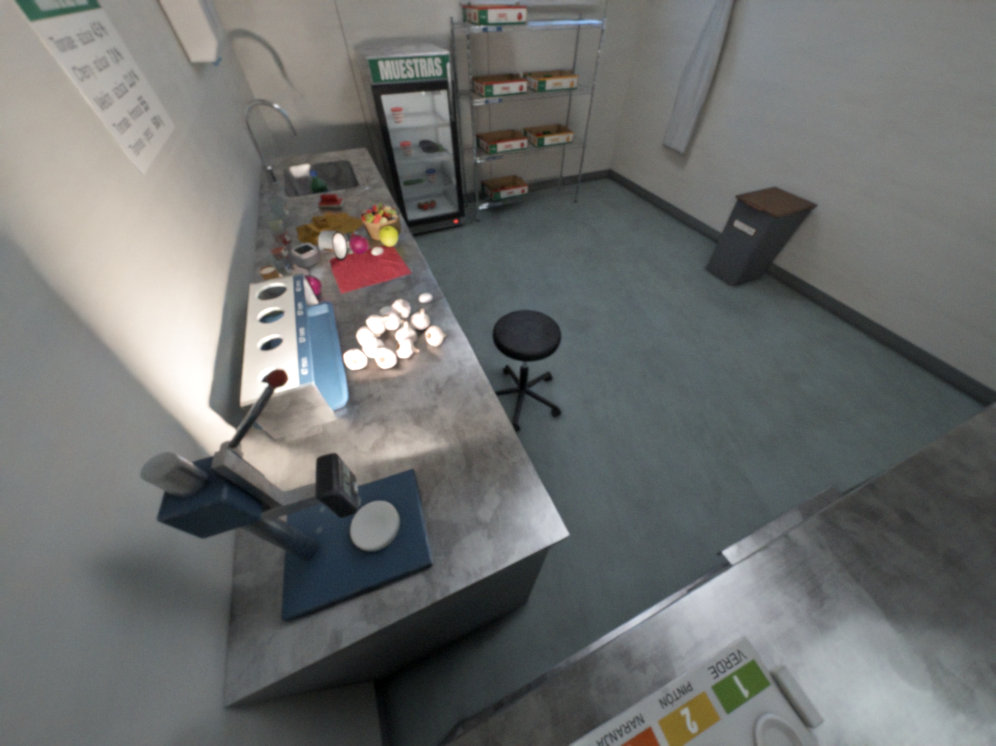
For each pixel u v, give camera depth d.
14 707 0.309
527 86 3.030
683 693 0.540
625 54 3.382
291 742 0.652
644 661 0.572
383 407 0.893
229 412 0.816
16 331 0.414
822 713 0.532
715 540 1.523
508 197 3.488
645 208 3.714
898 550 0.685
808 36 2.226
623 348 2.309
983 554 0.681
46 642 0.346
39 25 0.612
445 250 3.120
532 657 1.257
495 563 0.657
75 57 0.681
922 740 0.514
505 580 0.771
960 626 0.605
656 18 3.111
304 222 1.557
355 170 1.970
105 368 0.519
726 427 1.907
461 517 0.712
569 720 0.526
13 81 0.526
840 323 2.491
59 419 0.429
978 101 1.727
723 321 2.497
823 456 1.795
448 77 2.464
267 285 1.003
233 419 0.823
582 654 1.112
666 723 0.518
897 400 2.037
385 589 0.628
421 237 3.273
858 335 2.408
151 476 0.355
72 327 0.488
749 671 0.558
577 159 3.955
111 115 0.735
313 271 1.300
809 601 0.628
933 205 1.963
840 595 0.635
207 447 0.694
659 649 0.582
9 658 0.316
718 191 3.075
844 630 0.600
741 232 2.558
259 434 0.838
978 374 2.002
